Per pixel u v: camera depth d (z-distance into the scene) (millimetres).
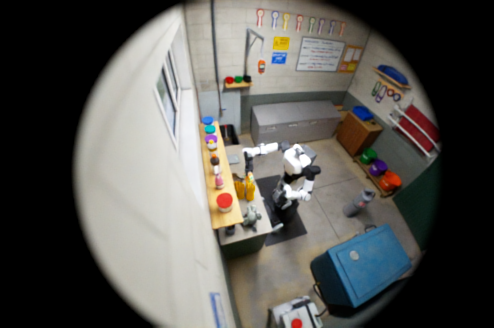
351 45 2956
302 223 2693
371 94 3203
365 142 3380
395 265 1598
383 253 1689
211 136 1667
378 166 3368
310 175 1600
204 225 862
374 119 3343
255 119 3335
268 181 3182
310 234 2588
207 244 817
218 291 781
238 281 2105
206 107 3198
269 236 2522
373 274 1545
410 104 2412
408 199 2740
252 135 3826
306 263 2307
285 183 2138
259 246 2127
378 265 1605
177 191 465
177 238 372
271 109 3405
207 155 1664
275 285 2104
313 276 2198
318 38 2724
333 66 3268
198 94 2948
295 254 2381
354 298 1411
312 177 1633
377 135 3312
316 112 3551
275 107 3452
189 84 1798
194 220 625
